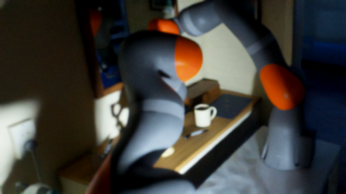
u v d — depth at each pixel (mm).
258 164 1475
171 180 710
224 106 1958
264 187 1334
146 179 690
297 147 1450
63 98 1337
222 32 2076
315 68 5398
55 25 1260
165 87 837
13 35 1134
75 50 1352
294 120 1437
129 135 745
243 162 1484
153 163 804
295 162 1475
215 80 2220
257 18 1938
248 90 2147
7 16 1108
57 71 1296
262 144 1629
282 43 1948
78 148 1438
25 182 1251
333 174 1689
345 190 2639
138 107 785
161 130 773
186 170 1491
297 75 1359
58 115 1329
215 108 1928
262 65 1329
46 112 1282
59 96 1320
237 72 2133
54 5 1245
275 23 1923
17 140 1173
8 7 1106
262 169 1443
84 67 1402
